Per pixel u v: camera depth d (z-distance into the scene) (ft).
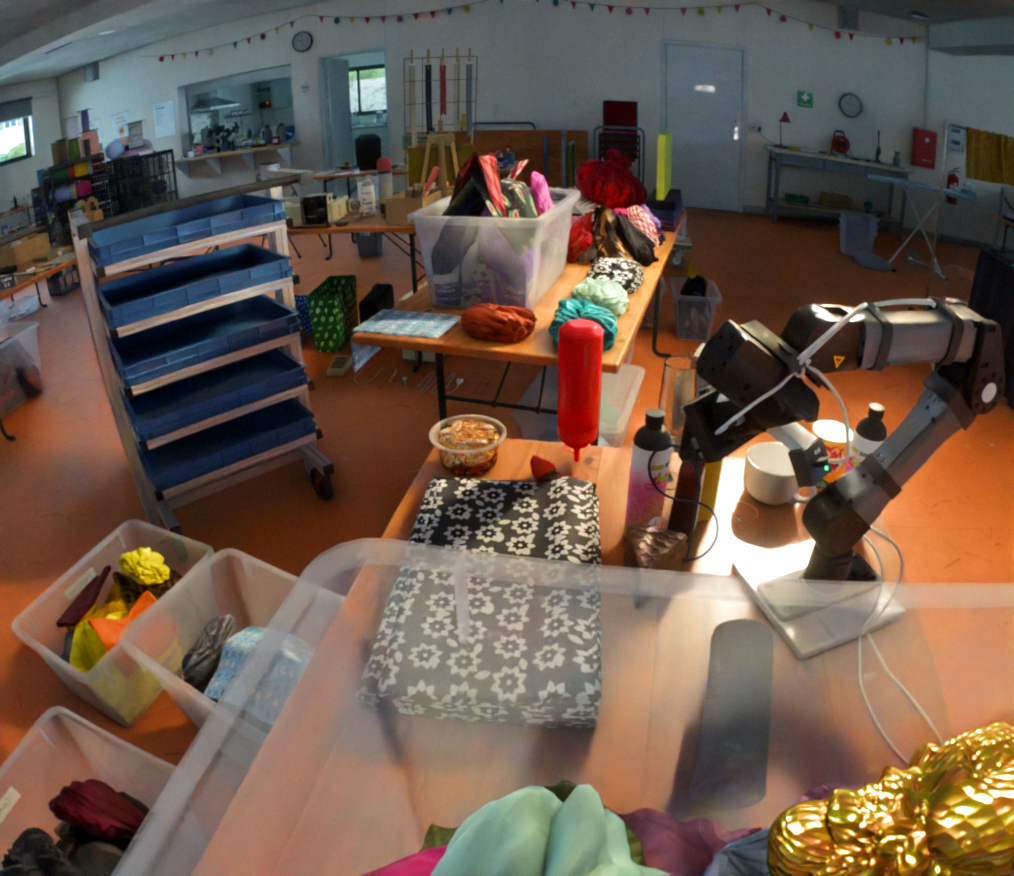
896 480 2.267
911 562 6.196
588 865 0.649
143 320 5.456
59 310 16.069
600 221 7.296
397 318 5.920
